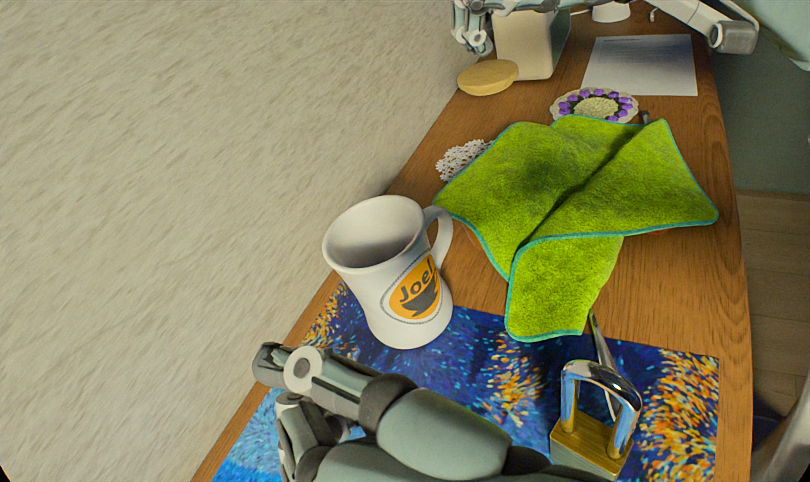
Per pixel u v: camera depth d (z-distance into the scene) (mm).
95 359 276
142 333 308
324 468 72
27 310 233
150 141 298
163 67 298
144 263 304
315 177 465
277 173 415
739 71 1109
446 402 76
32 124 225
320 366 91
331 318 425
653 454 253
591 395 295
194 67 321
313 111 450
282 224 429
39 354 241
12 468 216
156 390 321
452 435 68
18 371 228
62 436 254
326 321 424
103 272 277
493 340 353
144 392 312
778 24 215
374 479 66
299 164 441
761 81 1094
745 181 1343
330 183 489
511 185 393
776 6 204
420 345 364
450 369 345
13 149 217
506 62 542
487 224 378
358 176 537
